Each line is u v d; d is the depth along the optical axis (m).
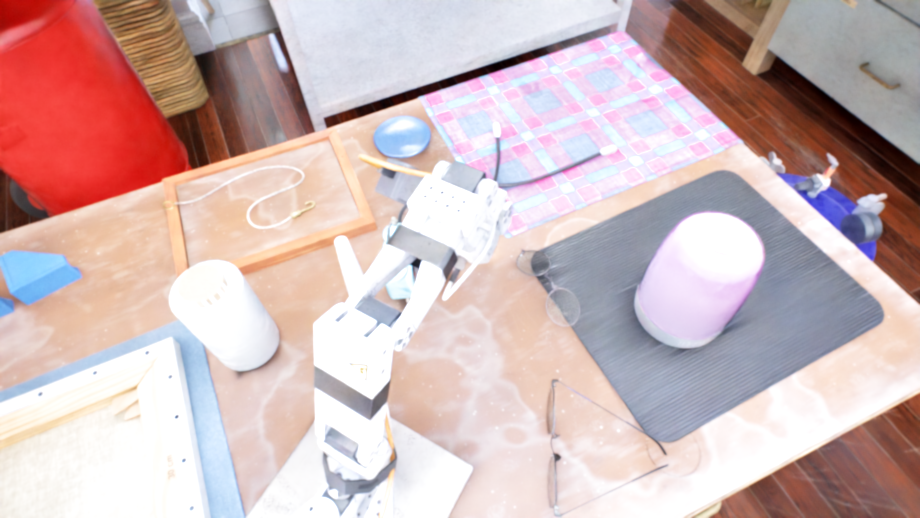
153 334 0.670
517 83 0.910
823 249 0.709
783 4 1.836
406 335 0.396
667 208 0.750
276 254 0.711
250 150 1.921
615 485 0.559
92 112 1.267
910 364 0.620
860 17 1.611
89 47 1.217
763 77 2.038
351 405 0.404
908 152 1.626
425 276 0.407
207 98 2.053
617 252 0.713
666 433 0.582
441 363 0.639
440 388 0.623
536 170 0.802
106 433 0.601
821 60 1.766
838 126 1.884
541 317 0.668
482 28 1.887
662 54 2.135
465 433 0.593
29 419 0.596
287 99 2.066
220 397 0.626
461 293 0.691
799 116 1.918
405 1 1.995
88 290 0.714
